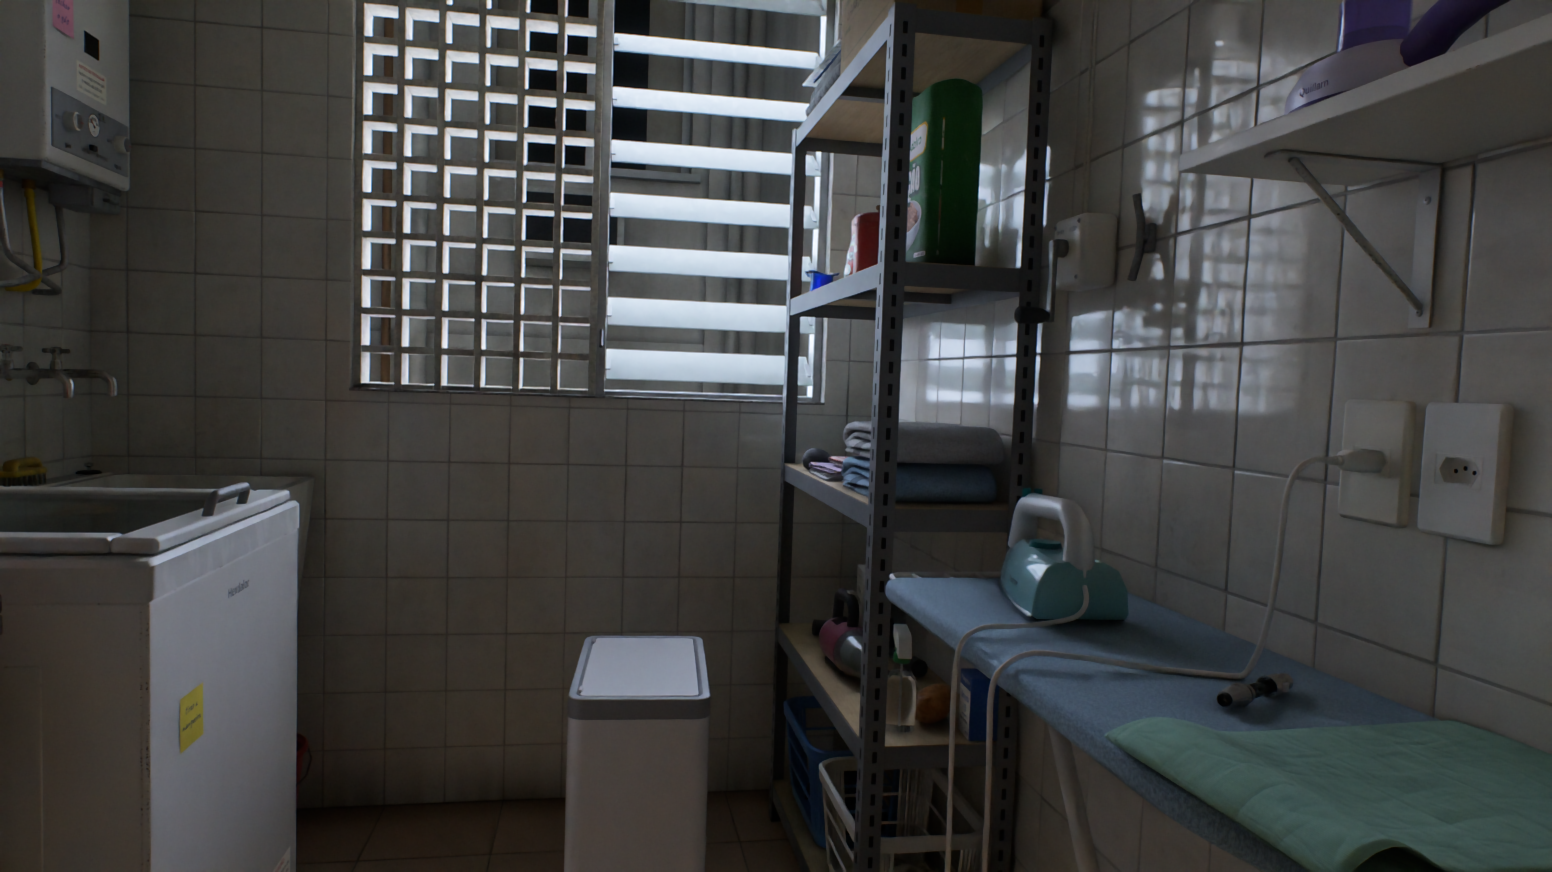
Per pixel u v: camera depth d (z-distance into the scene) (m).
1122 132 1.459
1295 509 1.078
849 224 2.686
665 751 1.690
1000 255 1.897
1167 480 1.322
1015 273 1.688
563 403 2.581
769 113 2.678
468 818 2.511
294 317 2.450
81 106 1.992
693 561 2.671
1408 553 0.927
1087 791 1.519
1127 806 1.402
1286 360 1.098
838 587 2.749
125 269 2.376
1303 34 1.084
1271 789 0.622
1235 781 0.645
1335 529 1.019
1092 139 1.549
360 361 2.513
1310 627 1.051
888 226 1.640
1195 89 1.280
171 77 2.365
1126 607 1.155
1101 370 1.504
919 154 1.747
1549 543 0.790
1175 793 0.695
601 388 2.645
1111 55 1.499
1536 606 0.799
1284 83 1.112
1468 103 0.717
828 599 2.746
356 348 2.509
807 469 2.327
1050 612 1.145
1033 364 1.702
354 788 2.552
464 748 2.595
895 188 1.638
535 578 2.598
